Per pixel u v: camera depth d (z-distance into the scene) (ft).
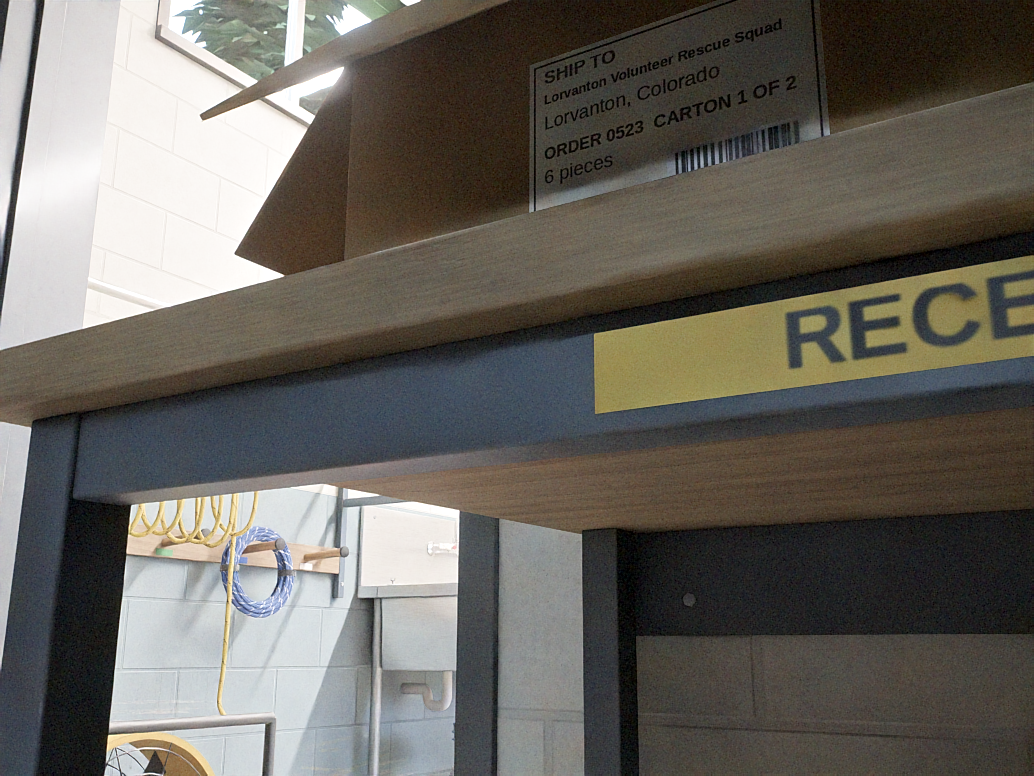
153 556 10.082
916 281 0.902
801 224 0.896
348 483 2.183
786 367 0.950
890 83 1.400
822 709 2.697
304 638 11.742
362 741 12.312
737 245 0.925
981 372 0.858
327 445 1.246
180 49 11.274
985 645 2.522
